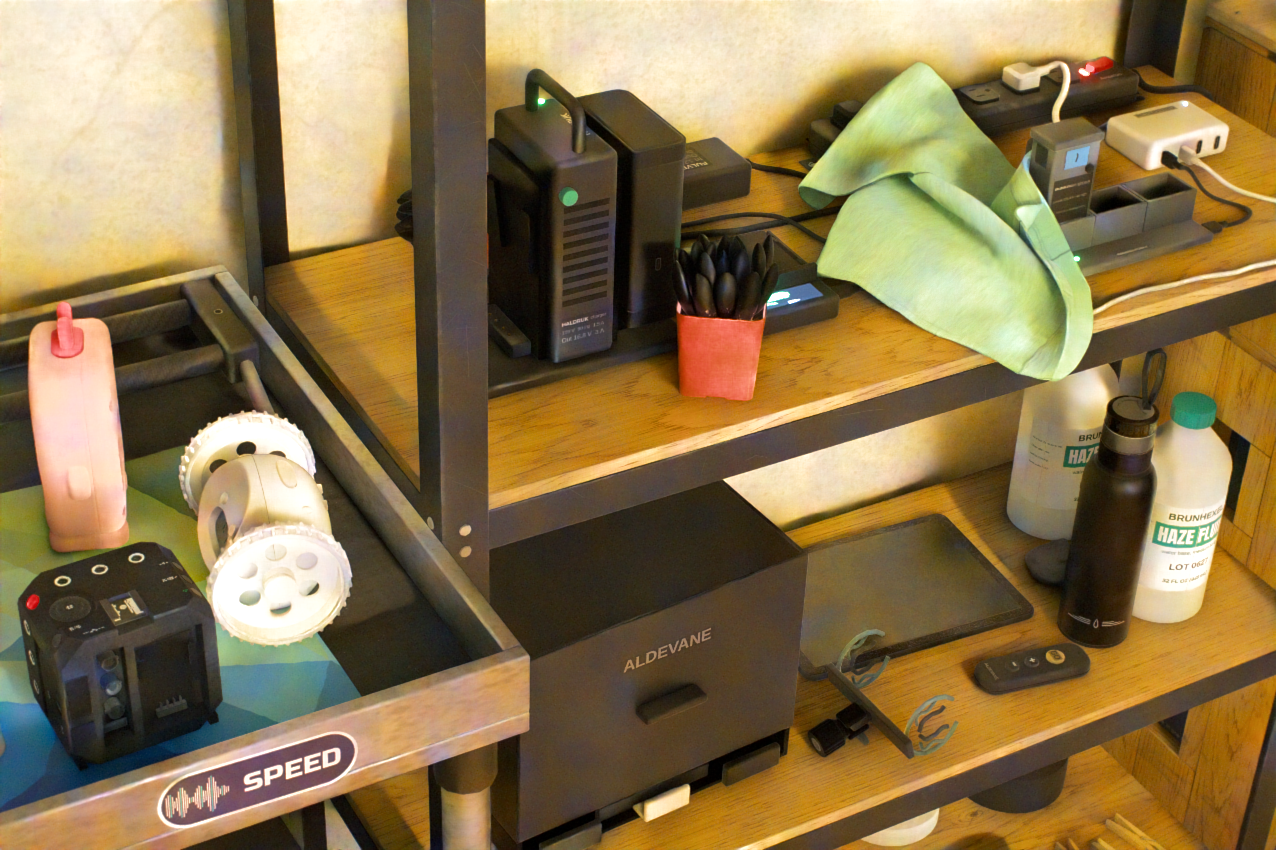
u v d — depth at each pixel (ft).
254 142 5.339
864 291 5.658
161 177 5.467
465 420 4.703
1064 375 5.436
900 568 6.973
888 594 6.860
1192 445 6.535
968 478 7.445
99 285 5.534
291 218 5.715
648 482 5.079
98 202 5.416
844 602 6.819
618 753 5.815
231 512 4.531
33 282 5.438
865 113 6.109
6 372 5.297
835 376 5.314
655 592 5.695
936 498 7.342
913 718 6.143
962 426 7.445
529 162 5.054
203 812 4.064
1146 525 6.498
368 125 5.688
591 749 5.745
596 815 5.955
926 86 6.215
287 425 4.698
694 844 5.962
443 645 4.503
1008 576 7.000
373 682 4.400
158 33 5.267
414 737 4.239
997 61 6.670
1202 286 5.739
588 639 5.528
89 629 4.023
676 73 6.095
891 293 5.551
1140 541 6.516
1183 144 6.281
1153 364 7.608
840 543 7.074
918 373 5.349
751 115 6.301
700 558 5.822
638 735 5.825
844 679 6.359
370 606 4.601
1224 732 7.751
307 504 4.483
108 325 5.120
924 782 6.224
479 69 4.272
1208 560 6.749
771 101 6.311
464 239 4.461
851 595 6.849
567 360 5.260
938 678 6.573
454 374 4.625
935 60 6.543
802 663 6.570
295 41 5.460
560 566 5.773
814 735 6.224
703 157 6.022
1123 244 5.845
